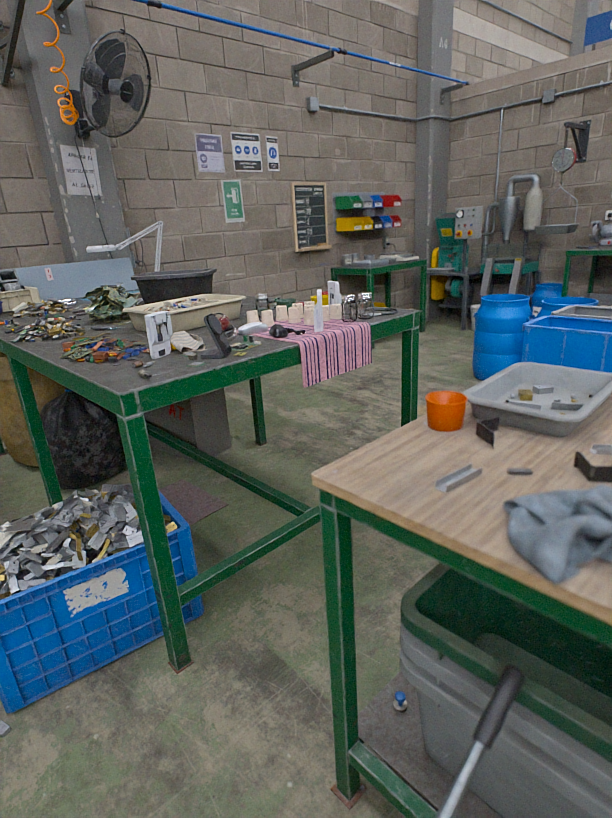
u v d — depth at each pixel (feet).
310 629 5.096
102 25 10.318
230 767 3.838
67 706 4.443
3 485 8.679
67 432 7.820
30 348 5.560
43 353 5.252
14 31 8.243
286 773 3.767
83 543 4.812
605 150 14.931
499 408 3.029
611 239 14.493
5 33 9.244
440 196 18.686
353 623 3.043
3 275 9.021
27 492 8.370
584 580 1.782
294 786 3.675
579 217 15.945
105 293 6.851
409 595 2.972
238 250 13.828
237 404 11.895
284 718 4.191
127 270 10.998
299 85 14.000
